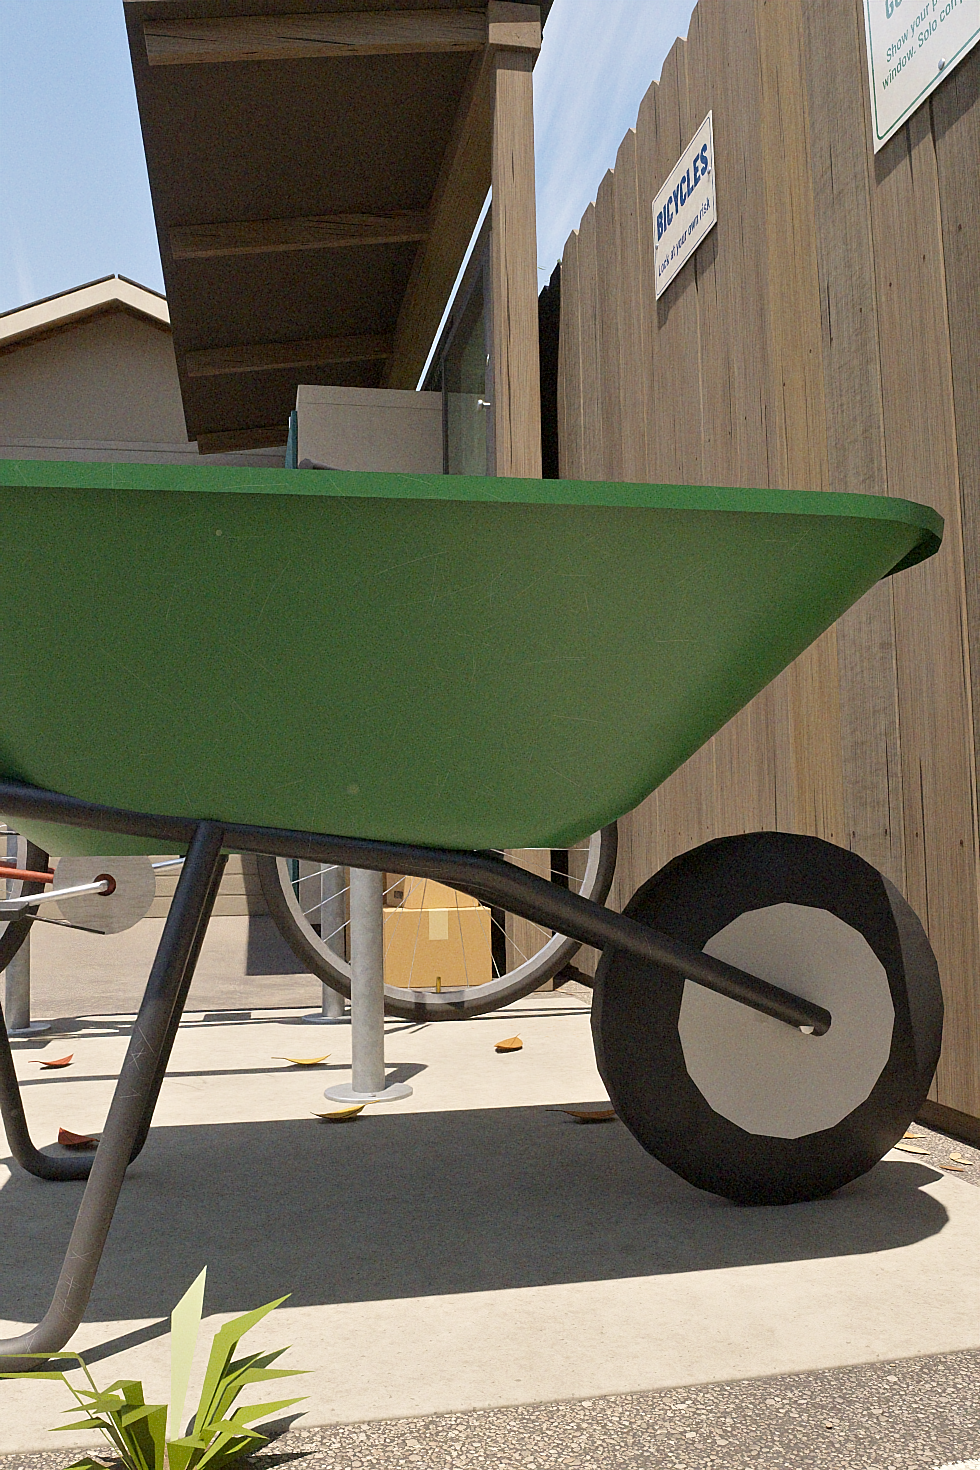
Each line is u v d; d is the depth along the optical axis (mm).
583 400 2742
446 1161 1237
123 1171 769
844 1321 802
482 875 881
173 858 5591
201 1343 785
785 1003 1007
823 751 1589
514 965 2637
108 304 5768
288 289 4198
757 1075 1047
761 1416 678
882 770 1435
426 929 2773
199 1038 2050
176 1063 1816
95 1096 1578
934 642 1323
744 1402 696
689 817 2077
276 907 2153
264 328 4487
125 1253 963
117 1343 785
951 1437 645
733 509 808
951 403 1289
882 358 1429
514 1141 1316
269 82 3004
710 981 975
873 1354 748
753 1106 1044
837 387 1541
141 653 779
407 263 4158
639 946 942
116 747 795
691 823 2068
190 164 3310
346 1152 1279
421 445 3717
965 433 1265
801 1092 1054
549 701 841
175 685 789
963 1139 1290
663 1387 716
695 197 2020
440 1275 908
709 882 1060
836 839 1553
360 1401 700
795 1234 984
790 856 1080
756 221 1787
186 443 5770
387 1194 1123
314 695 809
